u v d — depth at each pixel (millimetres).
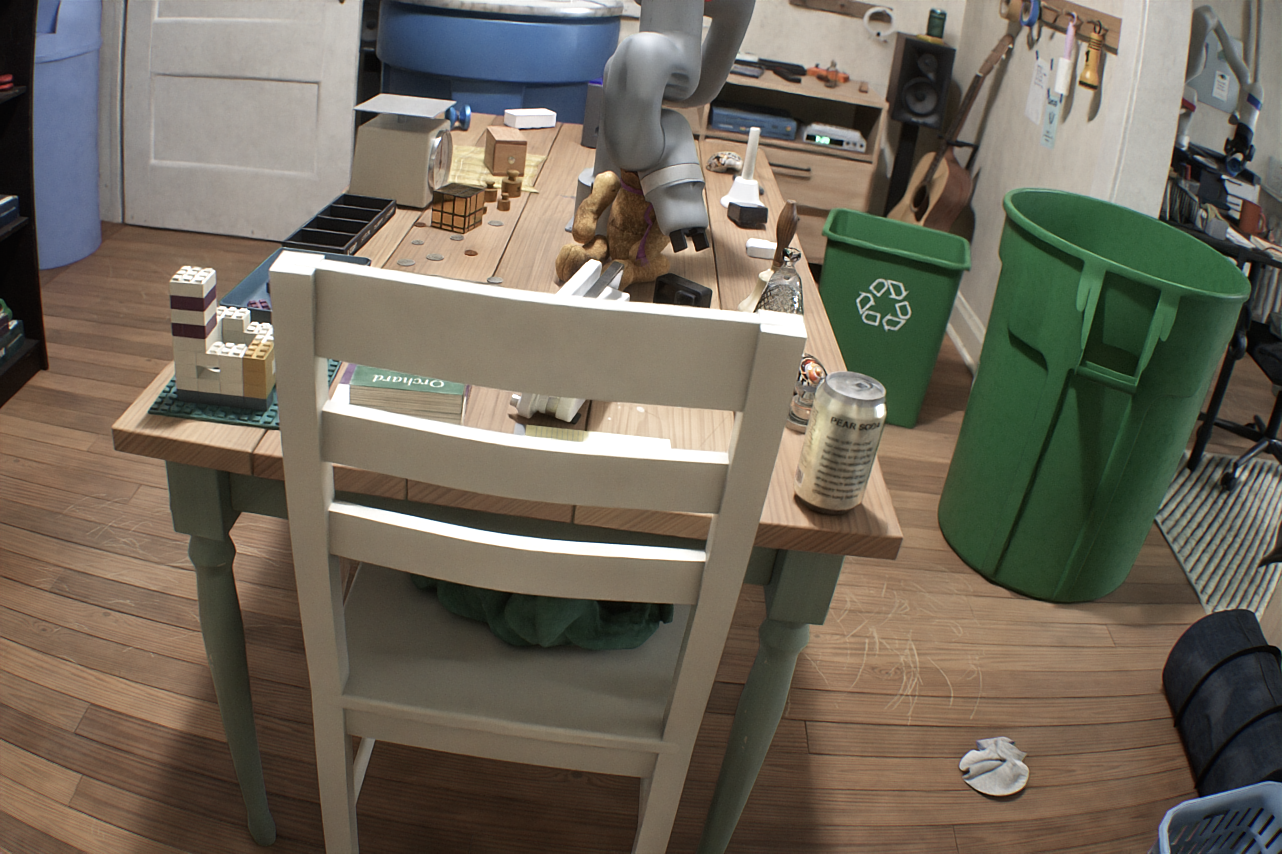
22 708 1389
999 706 1715
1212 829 1142
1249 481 2615
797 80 3344
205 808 1316
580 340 753
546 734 1009
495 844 1359
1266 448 2610
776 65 3530
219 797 1344
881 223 2749
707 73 1434
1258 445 2578
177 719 1473
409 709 1009
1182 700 1597
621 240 1383
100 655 1563
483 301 744
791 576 971
